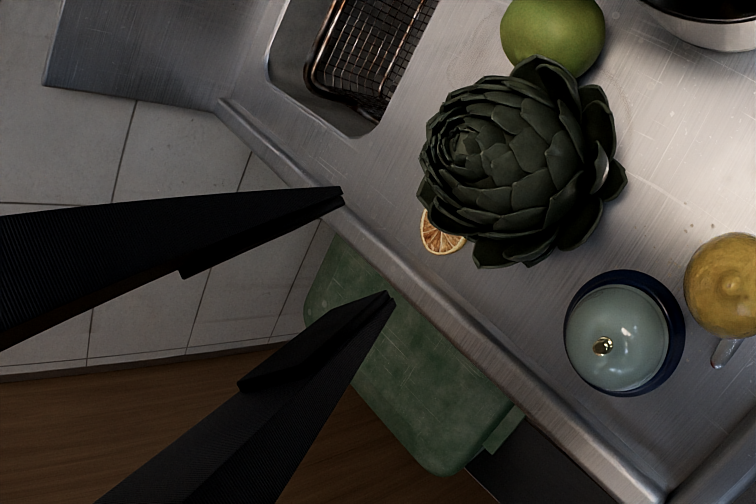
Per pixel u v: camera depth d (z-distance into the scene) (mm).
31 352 648
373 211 436
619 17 277
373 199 435
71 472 584
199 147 653
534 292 331
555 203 233
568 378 312
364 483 828
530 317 333
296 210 77
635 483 256
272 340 1038
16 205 515
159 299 768
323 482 793
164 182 649
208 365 931
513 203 233
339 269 807
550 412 298
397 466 900
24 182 507
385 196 426
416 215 402
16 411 616
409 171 407
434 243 387
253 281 891
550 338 322
